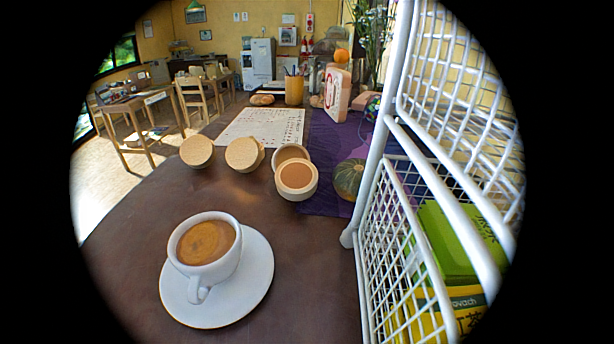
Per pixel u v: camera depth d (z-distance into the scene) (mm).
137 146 1982
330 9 4231
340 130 530
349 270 214
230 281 194
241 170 347
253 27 4622
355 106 654
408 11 106
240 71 5301
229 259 160
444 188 74
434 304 108
